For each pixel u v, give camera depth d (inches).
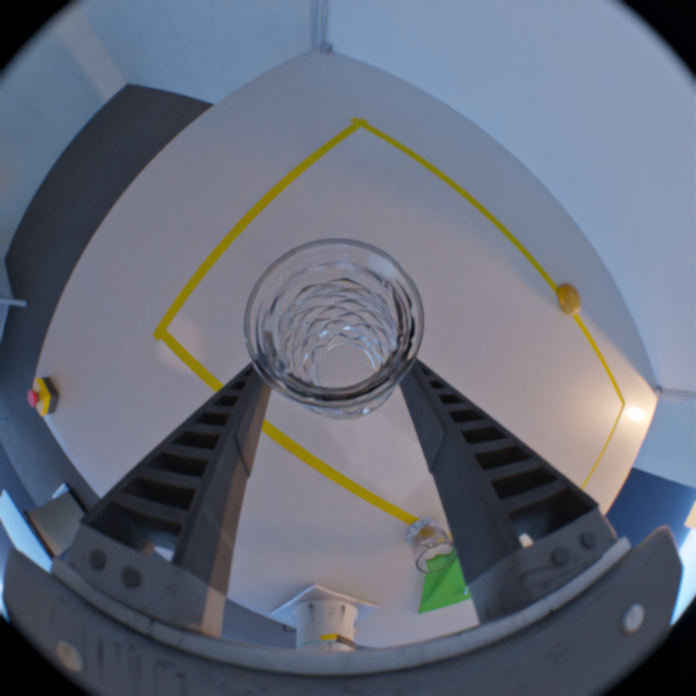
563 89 8.54
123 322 15.70
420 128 17.94
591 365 18.90
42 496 40.47
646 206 10.05
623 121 6.33
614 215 14.22
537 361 18.22
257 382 3.57
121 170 47.37
